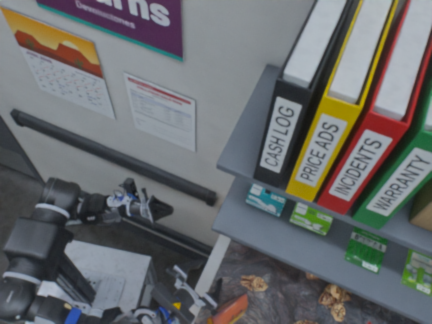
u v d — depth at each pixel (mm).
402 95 612
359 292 1108
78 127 1716
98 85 1389
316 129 660
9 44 1422
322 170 742
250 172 869
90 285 1836
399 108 601
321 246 1158
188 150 1502
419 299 1107
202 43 1047
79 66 1345
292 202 1214
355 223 839
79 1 1099
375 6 691
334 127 640
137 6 1027
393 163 660
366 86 610
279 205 1152
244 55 1021
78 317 1270
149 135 1531
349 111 602
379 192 725
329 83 608
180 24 1016
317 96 965
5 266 2468
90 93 1451
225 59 1059
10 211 2618
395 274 1133
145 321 1162
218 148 1409
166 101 1303
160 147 1570
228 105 1202
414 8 692
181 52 1093
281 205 1152
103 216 1553
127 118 1497
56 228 1298
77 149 1902
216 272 1573
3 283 1234
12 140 2114
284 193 859
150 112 1392
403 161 639
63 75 1429
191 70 1146
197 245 2221
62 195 1372
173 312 1136
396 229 827
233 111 1214
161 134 1478
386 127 598
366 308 1539
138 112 1423
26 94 1667
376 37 661
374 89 640
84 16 1138
